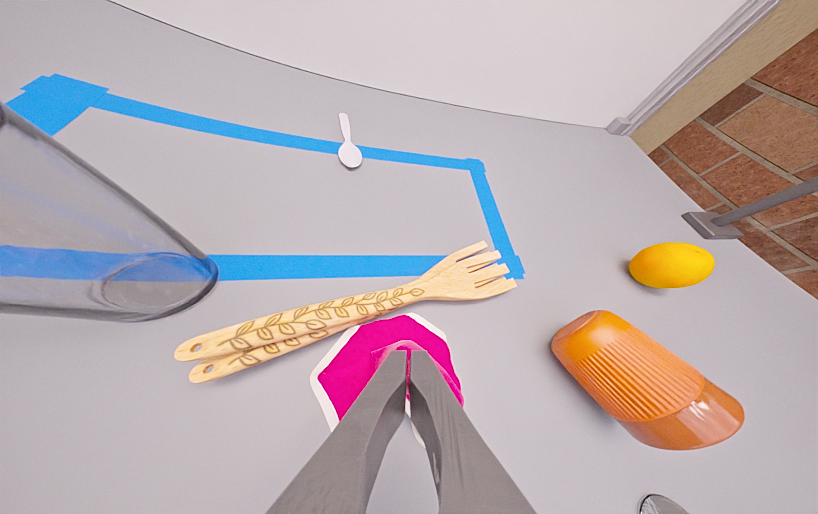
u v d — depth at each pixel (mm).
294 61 416
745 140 739
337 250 260
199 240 232
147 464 160
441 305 255
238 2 366
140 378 177
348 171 328
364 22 384
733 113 762
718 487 231
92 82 299
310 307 182
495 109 522
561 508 193
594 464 213
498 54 439
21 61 290
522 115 543
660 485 219
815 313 380
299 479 69
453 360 227
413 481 178
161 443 164
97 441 162
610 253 365
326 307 185
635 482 215
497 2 387
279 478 165
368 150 361
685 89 737
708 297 357
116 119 282
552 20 415
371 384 99
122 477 157
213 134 304
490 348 242
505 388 226
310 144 337
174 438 166
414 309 245
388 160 360
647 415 184
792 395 299
